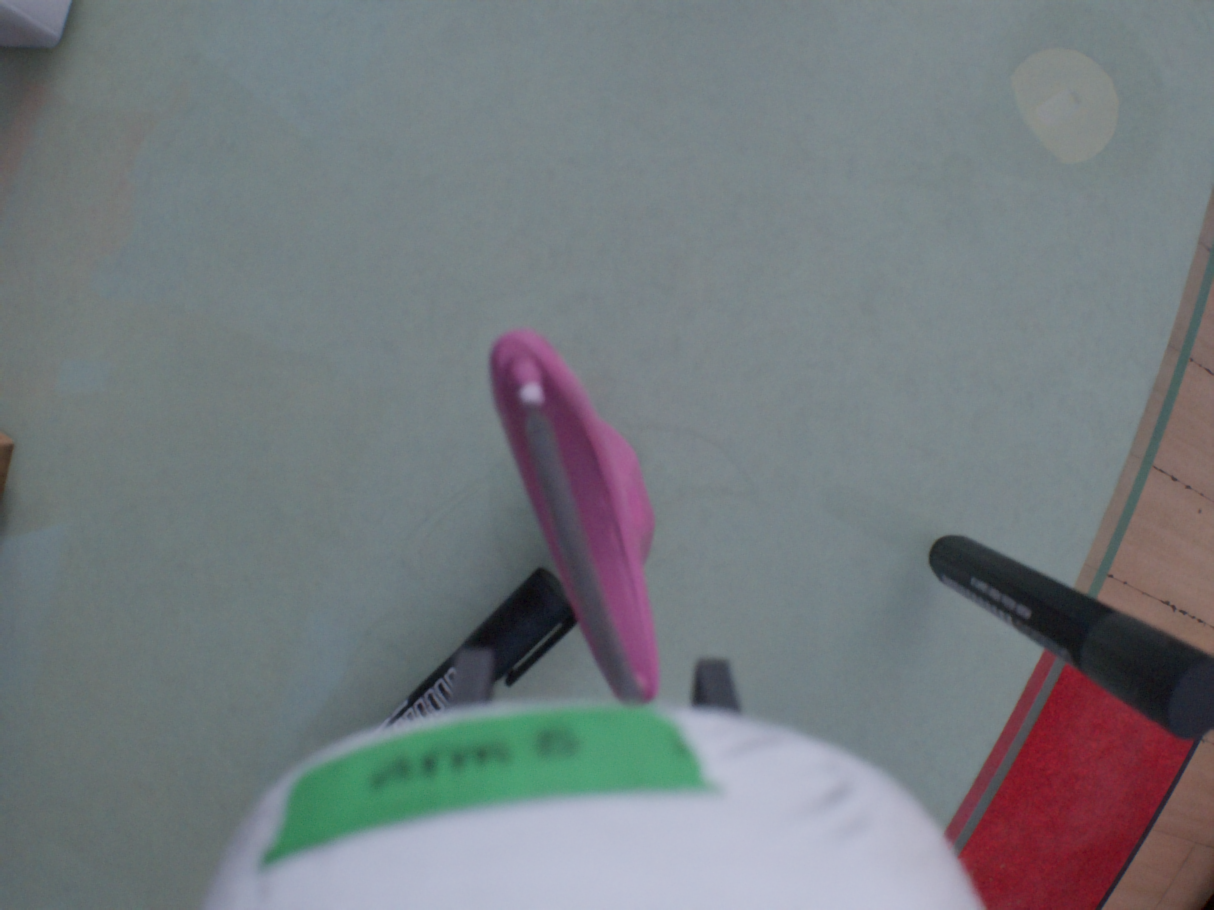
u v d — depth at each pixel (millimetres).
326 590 274
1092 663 156
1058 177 261
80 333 267
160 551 273
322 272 265
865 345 266
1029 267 264
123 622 276
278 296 266
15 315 266
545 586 249
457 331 267
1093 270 264
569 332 267
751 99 260
